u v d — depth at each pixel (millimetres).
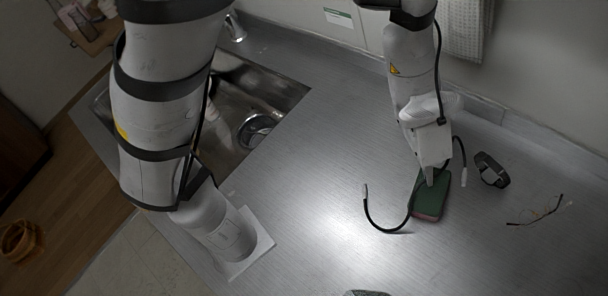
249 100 1287
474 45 585
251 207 818
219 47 1197
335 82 955
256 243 755
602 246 546
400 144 798
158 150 370
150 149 366
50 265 2022
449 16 565
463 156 722
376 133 831
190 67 276
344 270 682
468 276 606
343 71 969
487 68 672
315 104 932
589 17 436
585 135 595
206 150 1220
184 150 392
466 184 702
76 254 2008
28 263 2082
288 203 797
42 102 2722
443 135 523
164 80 273
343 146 838
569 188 626
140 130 332
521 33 554
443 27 599
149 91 278
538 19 509
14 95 2514
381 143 813
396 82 505
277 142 899
